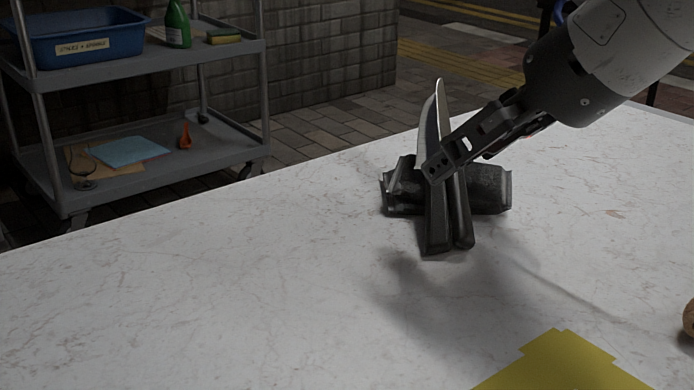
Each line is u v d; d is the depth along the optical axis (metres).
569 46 0.459
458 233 0.552
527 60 0.489
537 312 0.489
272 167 2.432
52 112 2.301
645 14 0.422
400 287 0.516
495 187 0.617
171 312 0.485
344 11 2.938
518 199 0.648
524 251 0.564
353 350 0.450
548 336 0.465
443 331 0.469
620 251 0.565
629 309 0.494
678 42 0.424
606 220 0.613
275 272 0.532
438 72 3.502
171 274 0.529
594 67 0.450
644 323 0.479
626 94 0.463
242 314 0.484
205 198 0.644
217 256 0.553
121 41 1.863
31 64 1.633
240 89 2.751
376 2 3.038
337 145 2.620
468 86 3.294
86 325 0.472
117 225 0.597
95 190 1.924
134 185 1.929
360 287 0.515
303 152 2.559
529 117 0.492
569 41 0.460
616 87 0.455
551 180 0.687
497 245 0.572
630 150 0.758
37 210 2.130
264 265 0.541
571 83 0.464
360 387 0.419
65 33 1.742
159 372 0.430
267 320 0.478
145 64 1.815
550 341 0.460
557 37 0.470
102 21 2.046
